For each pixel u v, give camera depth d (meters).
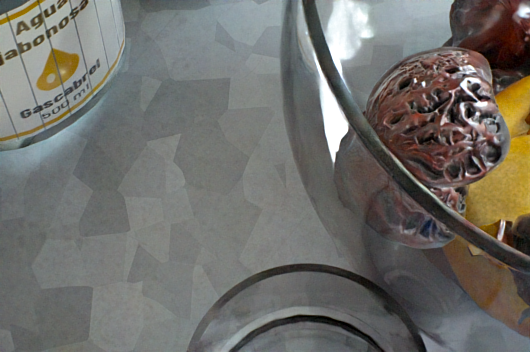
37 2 0.478
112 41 0.552
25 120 0.544
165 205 0.564
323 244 0.557
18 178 0.569
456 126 0.387
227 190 0.567
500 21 0.498
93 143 0.576
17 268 0.553
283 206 0.564
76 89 0.548
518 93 0.472
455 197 0.426
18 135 0.553
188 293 0.548
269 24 0.600
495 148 0.397
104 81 0.566
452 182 0.398
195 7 0.604
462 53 0.407
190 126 0.579
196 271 0.552
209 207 0.564
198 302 0.546
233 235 0.558
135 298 0.547
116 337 0.540
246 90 0.587
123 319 0.543
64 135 0.578
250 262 0.554
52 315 0.544
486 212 0.443
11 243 0.557
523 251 0.405
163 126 0.579
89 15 0.516
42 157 0.573
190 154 0.574
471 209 0.445
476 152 0.393
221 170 0.571
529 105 0.467
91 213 0.563
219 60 0.593
